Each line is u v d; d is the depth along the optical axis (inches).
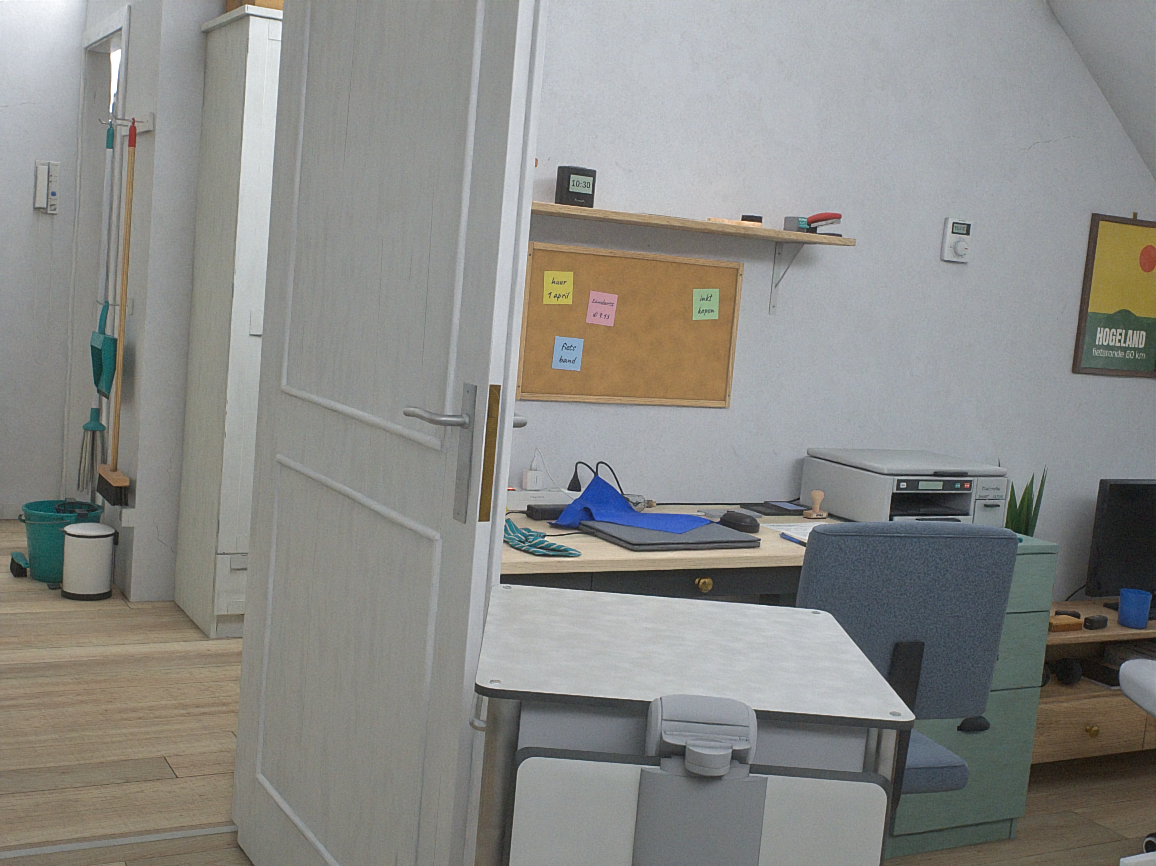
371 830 92.41
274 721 110.29
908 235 146.34
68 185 237.51
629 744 54.13
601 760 50.12
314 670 102.57
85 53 234.20
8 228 233.97
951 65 145.88
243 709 121.32
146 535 193.29
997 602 93.88
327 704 100.07
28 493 241.44
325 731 100.31
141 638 176.46
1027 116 151.95
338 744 98.00
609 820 50.34
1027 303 155.88
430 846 84.26
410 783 87.04
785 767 50.56
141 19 196.08
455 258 82.93
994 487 135.68
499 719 53.66
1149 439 168.70
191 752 138.81
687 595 112.15
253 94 171.08
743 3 132.71
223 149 178.62
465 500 80.66
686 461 136.98
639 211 130.49
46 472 242.37
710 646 62.17
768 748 54.28
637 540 110.15
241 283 173.64
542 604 67.19
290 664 107.25
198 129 188.94
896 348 147.73
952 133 147.24
